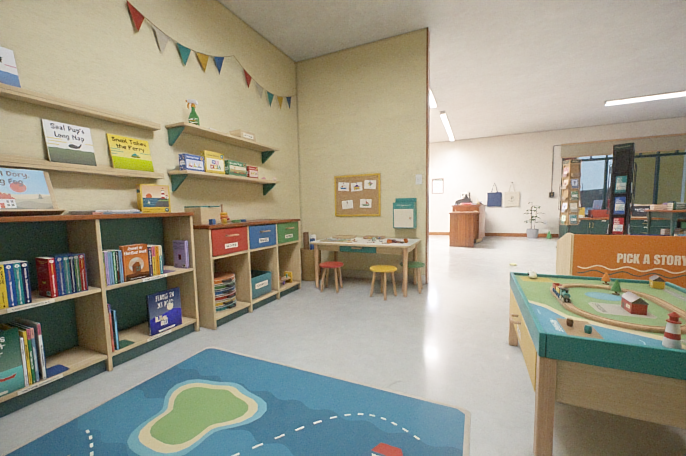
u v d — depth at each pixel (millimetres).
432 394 1410
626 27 3236
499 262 4600
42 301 1402
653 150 6885
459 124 6985
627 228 4025
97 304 1654
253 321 2372
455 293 3023
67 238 1725
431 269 4187
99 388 1509
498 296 2897
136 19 2038
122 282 1732
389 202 3512
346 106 3630
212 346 1941
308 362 1725
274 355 1815
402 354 1797
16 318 1488
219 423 1240
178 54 2363
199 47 2539
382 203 3549
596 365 930
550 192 7777
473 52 3704
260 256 2974
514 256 5104
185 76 2423
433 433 1163
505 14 2975
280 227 2923
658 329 1007
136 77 2077
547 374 991
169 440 1153
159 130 2234
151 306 1890
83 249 1664
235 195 2947
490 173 8360
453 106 5708
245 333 2145
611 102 5523
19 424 1262
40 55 1622
